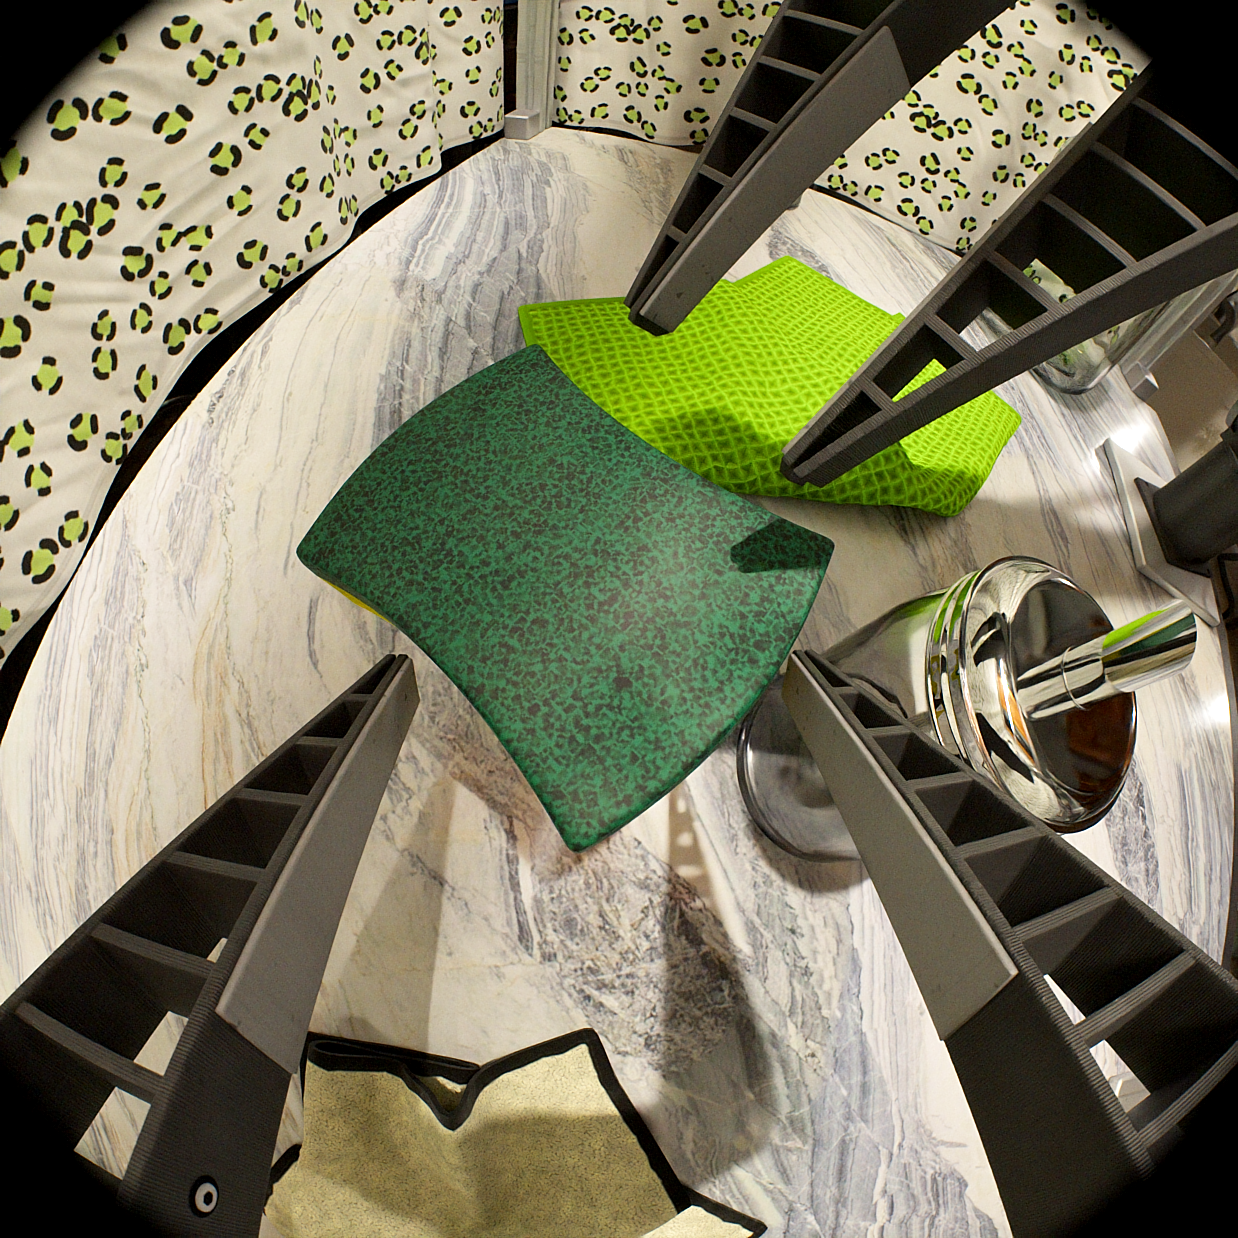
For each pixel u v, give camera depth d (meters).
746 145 0.068
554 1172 0.115
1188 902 0.172
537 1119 0.127
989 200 0.339
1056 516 0.262
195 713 0.167
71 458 0.167
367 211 0.421
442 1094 0.125
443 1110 0.106
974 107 0.258
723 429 0.225
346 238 0.289
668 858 0.171
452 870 0.161
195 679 0.172
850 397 0.061
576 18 0.295
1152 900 0.173
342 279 0.271
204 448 0.213
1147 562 0.251
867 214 0.397
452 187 0.330
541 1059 0.137
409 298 0.265
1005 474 0.267
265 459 0.214
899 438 0.066
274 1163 0.095
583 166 0.362
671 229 0.073
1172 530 0.256
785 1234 0.110
